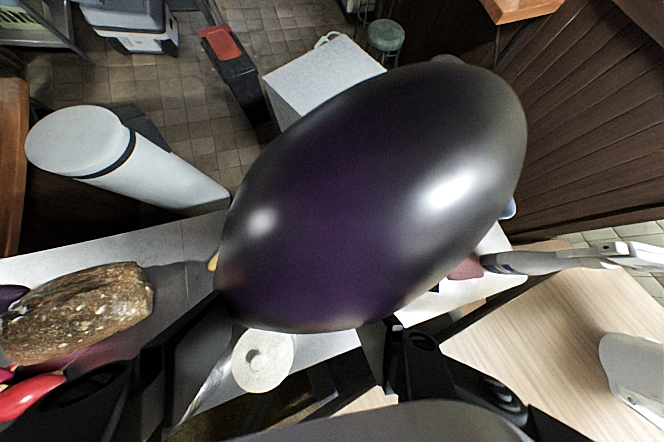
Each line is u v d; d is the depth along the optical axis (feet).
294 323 0.170
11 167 2.424
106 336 1.103
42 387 0.983
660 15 2.228
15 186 2.371
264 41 6.359
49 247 2.710
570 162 3.071
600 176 2.831
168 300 1.216
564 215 3.305
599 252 0.794
